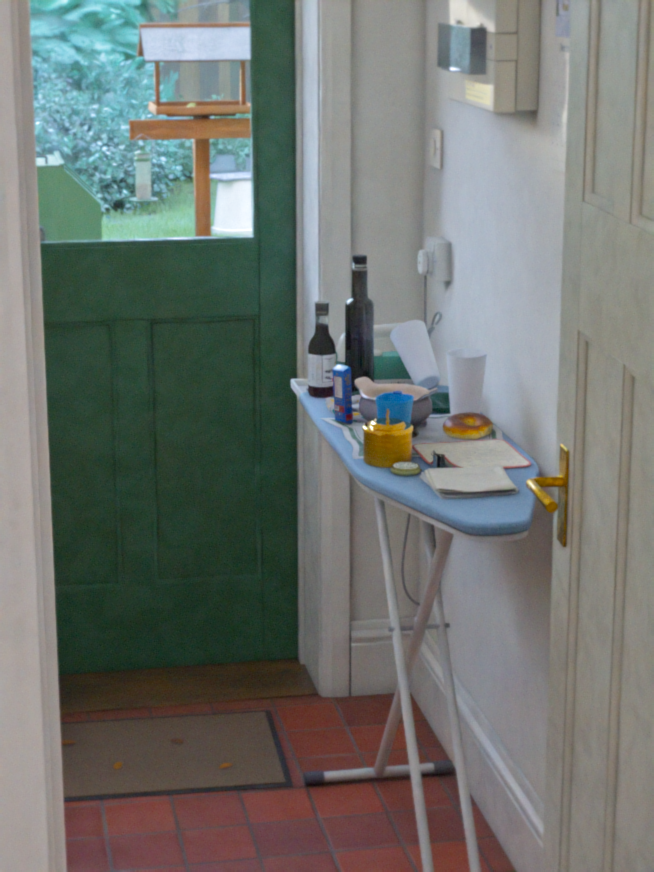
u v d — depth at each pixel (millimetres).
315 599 4475
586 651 2735
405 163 4196
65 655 4592
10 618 1716
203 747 4188
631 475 2475
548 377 3338
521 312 3487
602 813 2634
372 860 3678
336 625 4437
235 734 4257
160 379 4469
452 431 3456
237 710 4407
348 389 3538
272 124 4347
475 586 3927
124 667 4630
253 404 4529
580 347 2674
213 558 4613
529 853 3537
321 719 4354
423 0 4108
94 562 4557
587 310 2617
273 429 4541
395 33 4116
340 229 4187
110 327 4408
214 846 3737
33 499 1710
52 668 1804
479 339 3796
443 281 4072
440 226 4075
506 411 3623
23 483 1692
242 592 4637
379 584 4452
